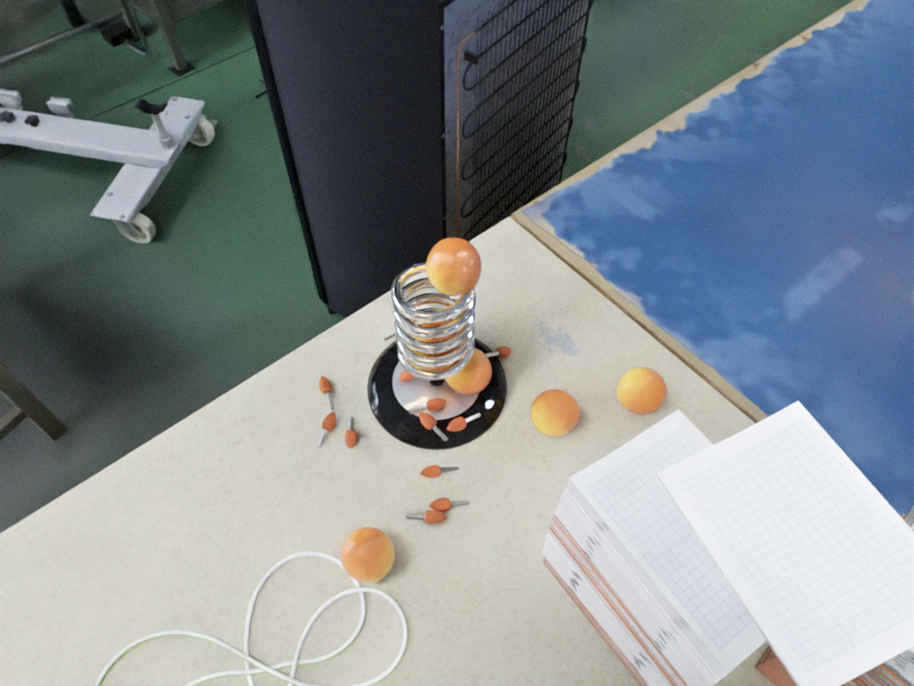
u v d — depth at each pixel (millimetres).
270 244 2376
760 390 1190
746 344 1241
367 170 1518
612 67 2915
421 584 1012
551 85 1562
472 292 986
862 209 1422
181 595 1002
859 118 1576
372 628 978
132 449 1960
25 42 2996
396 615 988
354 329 1256
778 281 1319
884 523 677
